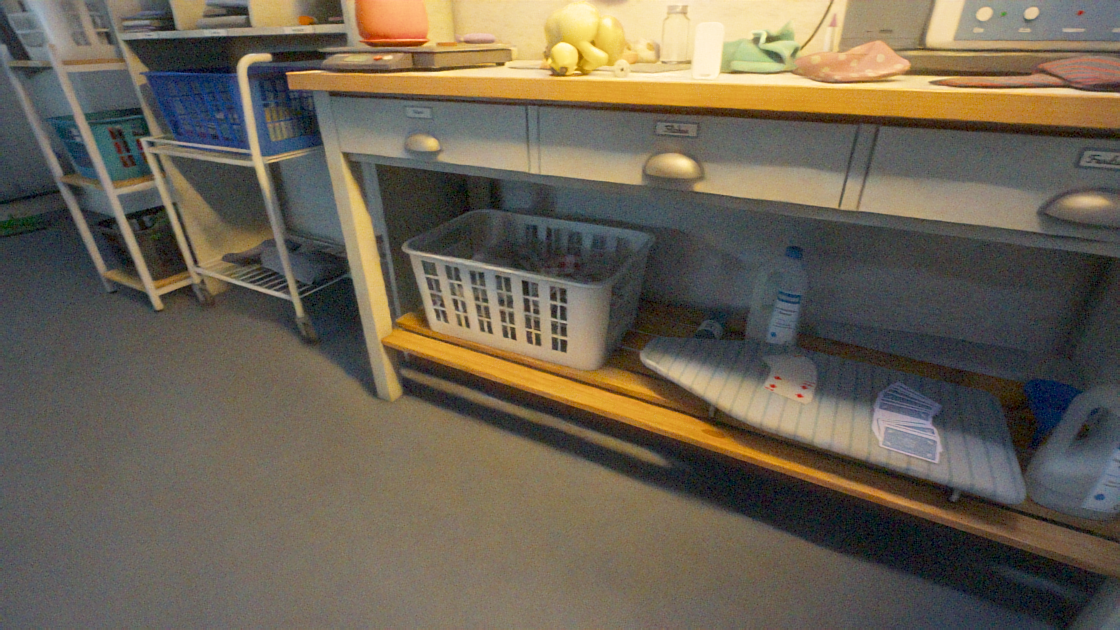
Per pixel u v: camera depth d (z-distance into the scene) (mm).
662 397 1182
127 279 2088
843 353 1334
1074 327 1157
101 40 1839
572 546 1086
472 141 1001
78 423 1452
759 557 1057
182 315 2022
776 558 1054
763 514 1151
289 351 1778
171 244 2075
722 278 1503
